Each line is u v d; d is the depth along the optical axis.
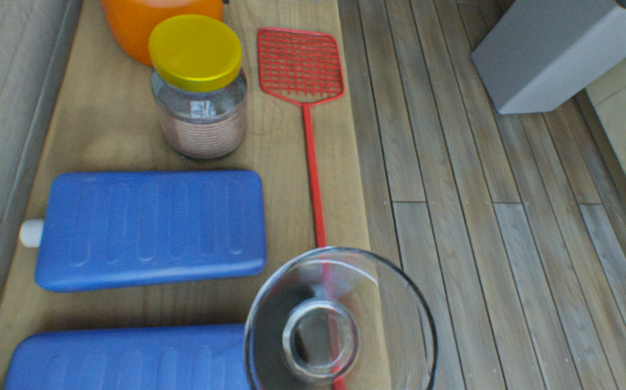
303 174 0.361
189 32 0.251
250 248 0.283
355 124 1.416
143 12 0.300
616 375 1.254
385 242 1.238
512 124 1.651
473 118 1.602
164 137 0.339
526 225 1.427
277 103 0.389
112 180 0.277
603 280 1.413
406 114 1.507
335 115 0.402
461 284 1.245
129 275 0.254
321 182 0.363
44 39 0.340
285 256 0.322
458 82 1.676
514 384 1.146
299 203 0.347
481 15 1.951
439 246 1.285
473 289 1.249
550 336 1.250
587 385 1.209
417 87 1.591
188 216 0.281
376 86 1.529
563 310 1.307
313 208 0.345
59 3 0.366
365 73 1.545
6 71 0.285
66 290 0.253
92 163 0.312
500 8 2.036
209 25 0.258
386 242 1.238
